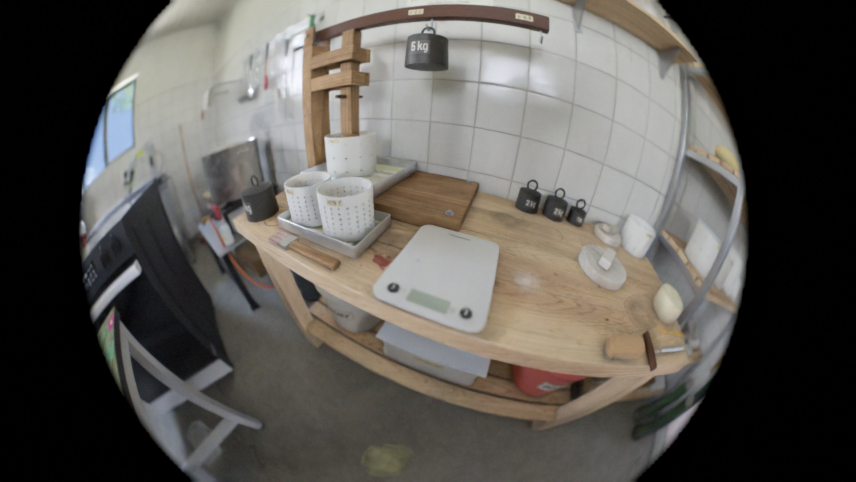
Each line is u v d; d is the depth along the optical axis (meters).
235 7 0.502
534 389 0.500
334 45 0.601
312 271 0.344
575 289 0.316
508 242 0.442
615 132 0.387
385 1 0.436
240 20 0.593
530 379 0.507
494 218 0.533
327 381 0.739
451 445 0.519
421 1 0.406
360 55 0.446
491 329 0.260
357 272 0.346
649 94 0.236
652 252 0.449
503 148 0.597
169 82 0.525
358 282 0.327
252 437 0.372
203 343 0.461
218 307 0.920
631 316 0.234
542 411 0.471
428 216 0.455
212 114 1.251
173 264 0.495
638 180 0.403
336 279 0.328
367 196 0.374
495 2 0.332
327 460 0.408
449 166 0.706
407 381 0.629
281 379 0.688
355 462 0.427
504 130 0.566
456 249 0.384
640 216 0.442
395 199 0.514
